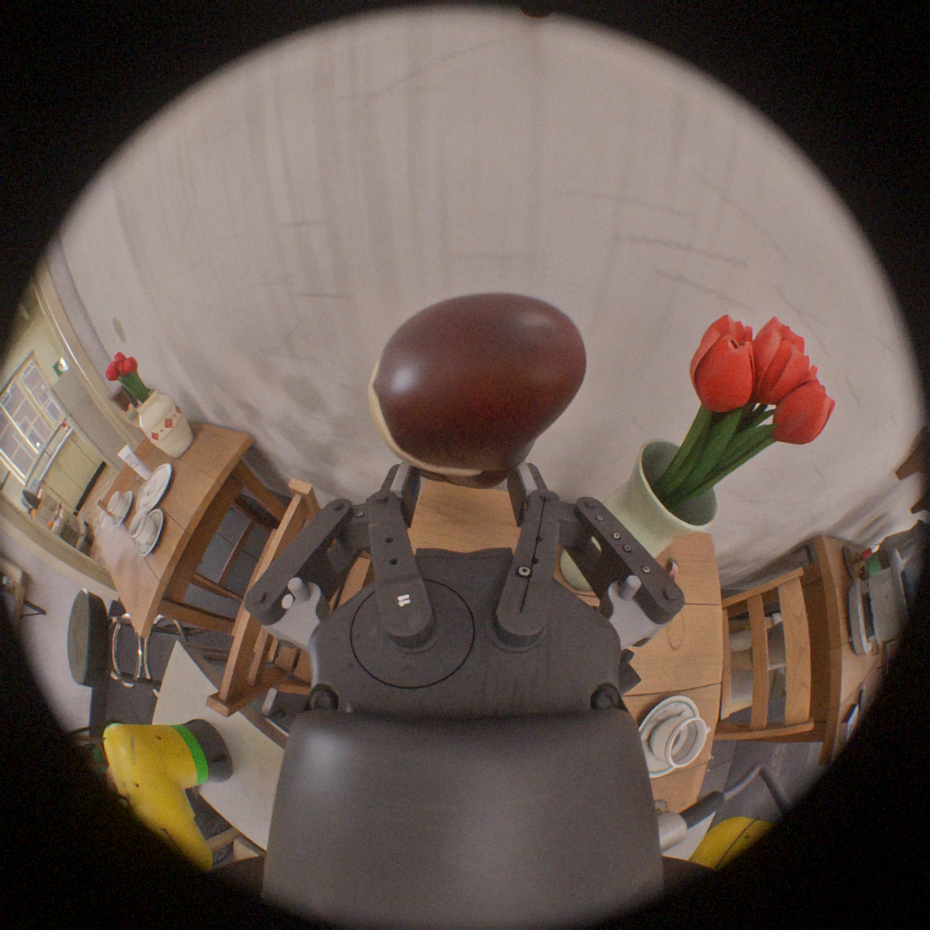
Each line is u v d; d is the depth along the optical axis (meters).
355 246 0.202
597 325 0.219
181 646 0.289
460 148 0.107
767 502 0.288
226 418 0.583
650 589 0.059
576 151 0.088
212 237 0.166
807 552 0.290
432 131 0.093
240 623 0.258
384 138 0.099
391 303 0.258
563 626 0.055
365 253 0.209
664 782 0.121
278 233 0.183
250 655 0.273
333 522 0.089
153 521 0.356
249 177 0.107
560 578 0.362
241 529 1.162
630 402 0.276
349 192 0.149
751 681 0.334
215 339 0.340
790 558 0.378
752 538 0.382
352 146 0.103
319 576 0.079
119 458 1.163
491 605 0.062
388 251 0.206
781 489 0.250
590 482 0.415
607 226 0.137
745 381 0.074
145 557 0.322
